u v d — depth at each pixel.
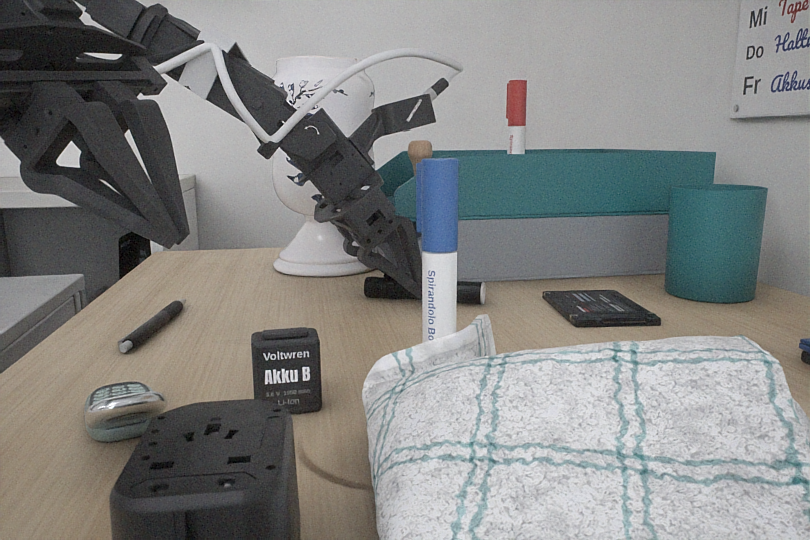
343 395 0.368
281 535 0.180
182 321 0.522
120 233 1.243
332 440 0.313
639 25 0.903
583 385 0.232
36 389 0.381
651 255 0.680
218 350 0.449
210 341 0.469
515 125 0.656
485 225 0.643
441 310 0.323
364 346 0.455
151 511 0.169
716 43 0.740
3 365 0.538
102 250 1.244
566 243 0.661
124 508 0.169
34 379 0.397
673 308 0.550
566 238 0.660
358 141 0.550
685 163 0.665
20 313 0.591
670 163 0.663
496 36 1.319
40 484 0.275
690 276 0.572
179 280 0.675
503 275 0.657
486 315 0.350
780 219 0.653
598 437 0.212
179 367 0.416
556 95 1.200
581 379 0.234
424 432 0.237
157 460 0.189
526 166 0.638
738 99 0.693
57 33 0.312
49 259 1.231
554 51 1.201
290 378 0.337
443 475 0.216
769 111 0.648
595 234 0.665
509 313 0.538
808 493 0.180
